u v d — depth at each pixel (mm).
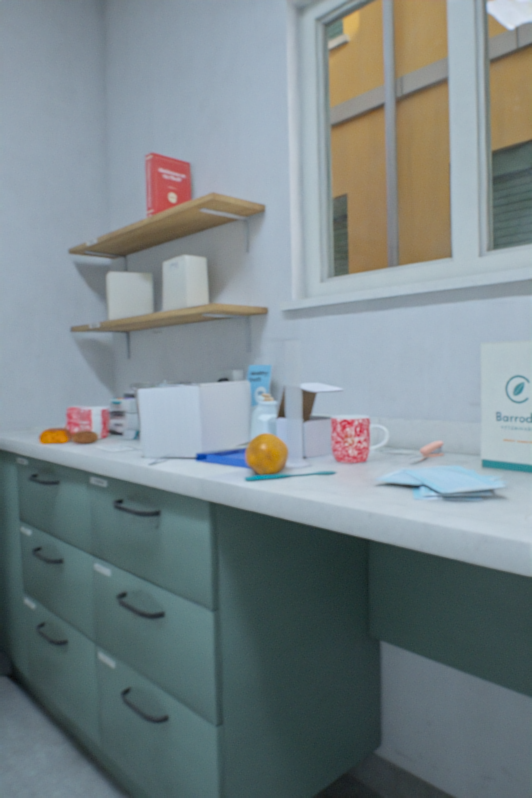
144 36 2136
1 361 2114
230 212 1710
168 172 1866
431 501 831
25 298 2168
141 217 2208
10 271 2128
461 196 1317
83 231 2319
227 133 1817
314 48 1610
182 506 1148
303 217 1671
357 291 1448
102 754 1616
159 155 1841
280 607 1217
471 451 1256
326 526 845
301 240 1667
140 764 1334
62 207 2257
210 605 1098
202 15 1879
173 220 1784
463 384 1279
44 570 1690
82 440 1586
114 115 2321
